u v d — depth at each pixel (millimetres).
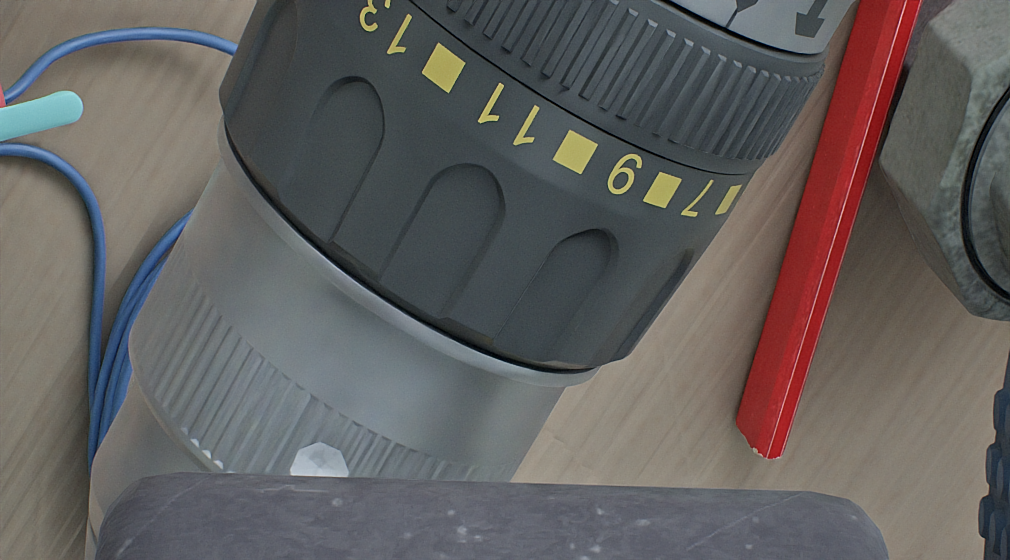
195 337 314
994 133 568
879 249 632
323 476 118
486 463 318
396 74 293
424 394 308
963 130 567
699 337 624
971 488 682
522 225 296
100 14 526
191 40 530
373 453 310
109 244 552
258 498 116
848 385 649
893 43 585
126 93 537
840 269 612
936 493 678
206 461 313
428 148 294
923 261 639
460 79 291
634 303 311
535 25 288
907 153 582
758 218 614
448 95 292
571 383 316
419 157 294
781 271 620
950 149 570
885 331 645
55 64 527
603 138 293
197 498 115
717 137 298
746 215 612
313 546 113
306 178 301
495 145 292
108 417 559
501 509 116
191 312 315
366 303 302
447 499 116
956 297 599
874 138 595
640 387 624
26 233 543
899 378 654
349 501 116
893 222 630
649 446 634
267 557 113
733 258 616
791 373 619
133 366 322
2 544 577
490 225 297
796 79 302
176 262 322
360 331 305
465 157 293
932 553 688
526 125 292
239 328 310
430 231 297
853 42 595
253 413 310
